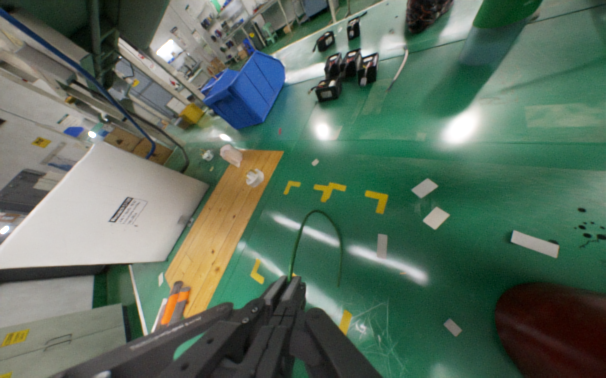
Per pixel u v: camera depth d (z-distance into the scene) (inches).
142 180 13.42
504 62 9.23
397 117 11.06
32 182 136.72
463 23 12.35
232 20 192.77
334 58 16.87
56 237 10.03
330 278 8.23
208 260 13.09
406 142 9.81
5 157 130.04
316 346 2.15
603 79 6.66
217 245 13.43
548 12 9.34
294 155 14.25
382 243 7.86
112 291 82.94
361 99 13.73
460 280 5.98
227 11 184.46
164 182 14.88
